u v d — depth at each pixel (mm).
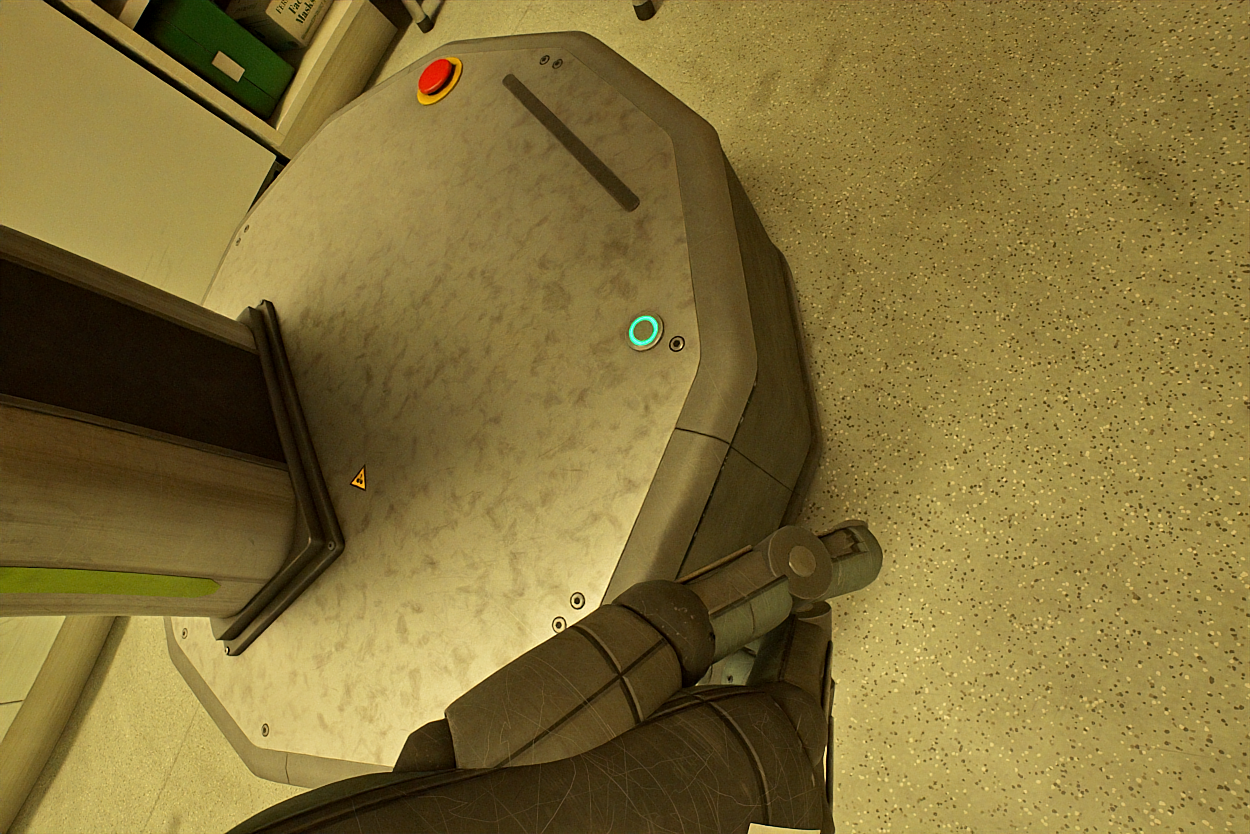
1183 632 369
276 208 558
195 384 383
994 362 472
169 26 799
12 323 297
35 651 854
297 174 558
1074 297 455
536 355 355
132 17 744
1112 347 433
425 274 421
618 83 389
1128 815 357
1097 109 481
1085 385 435
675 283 325
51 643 867
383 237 457
